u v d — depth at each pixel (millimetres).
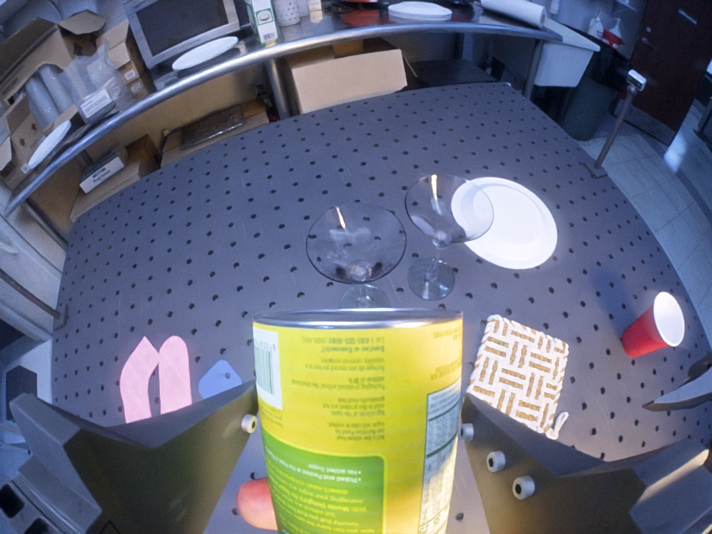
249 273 537
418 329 81
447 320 87
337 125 741
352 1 915
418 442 79
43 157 559
